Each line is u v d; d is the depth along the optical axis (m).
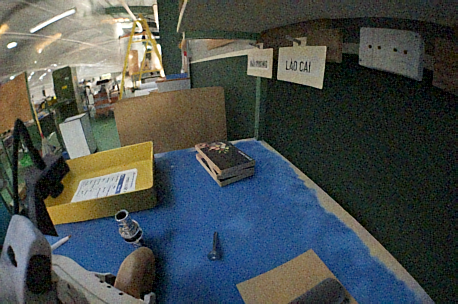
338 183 0.390
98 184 0.424
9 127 1.173
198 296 0.206
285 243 0.293
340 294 0.155
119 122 0.787
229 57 0.933
